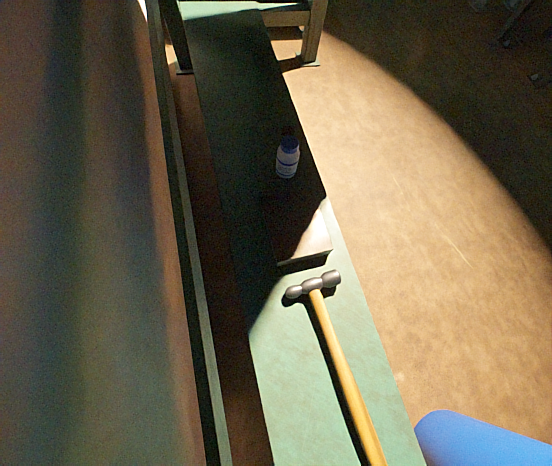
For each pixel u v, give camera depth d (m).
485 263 0.686
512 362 0.596
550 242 0.741
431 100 0.904
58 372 0.148
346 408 0.373
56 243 0.169
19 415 0.120
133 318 0.249
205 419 0.172
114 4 0.422
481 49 1.067
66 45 0.239
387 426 0.372
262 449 0.473
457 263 0.674
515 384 0.579
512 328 0.628
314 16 0.748
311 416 0.364
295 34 0.938
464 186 0.776
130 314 0.245
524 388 0.578
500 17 1.188
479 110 0.919
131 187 0.318
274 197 0.453
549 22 1.234
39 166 0.170
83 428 0.157
